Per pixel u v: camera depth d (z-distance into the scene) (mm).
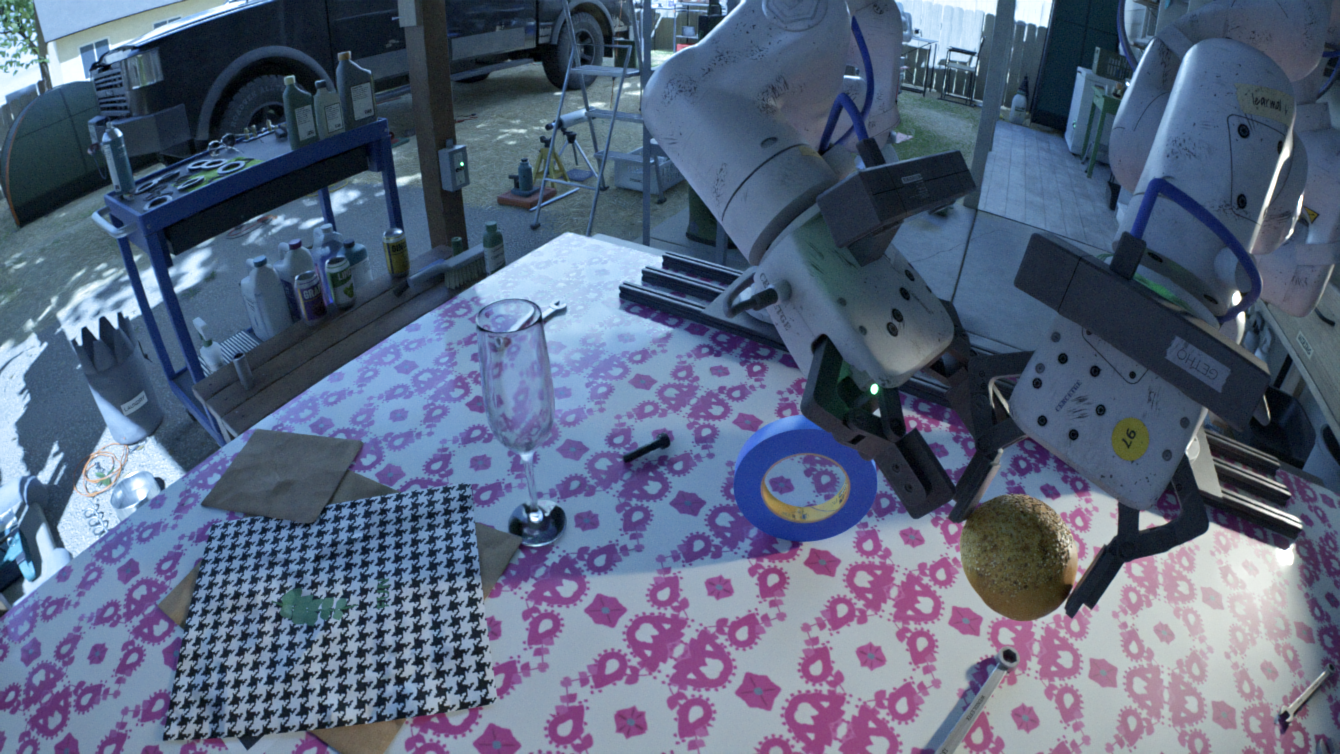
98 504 1458
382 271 2717
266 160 1385
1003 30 2975
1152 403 245
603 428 702
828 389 301
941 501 293
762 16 346
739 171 347
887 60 655
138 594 469
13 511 1295
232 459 637
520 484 628
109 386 1555
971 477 324
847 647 475
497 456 661
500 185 3660
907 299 336
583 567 545
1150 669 418
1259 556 496
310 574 515
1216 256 218
